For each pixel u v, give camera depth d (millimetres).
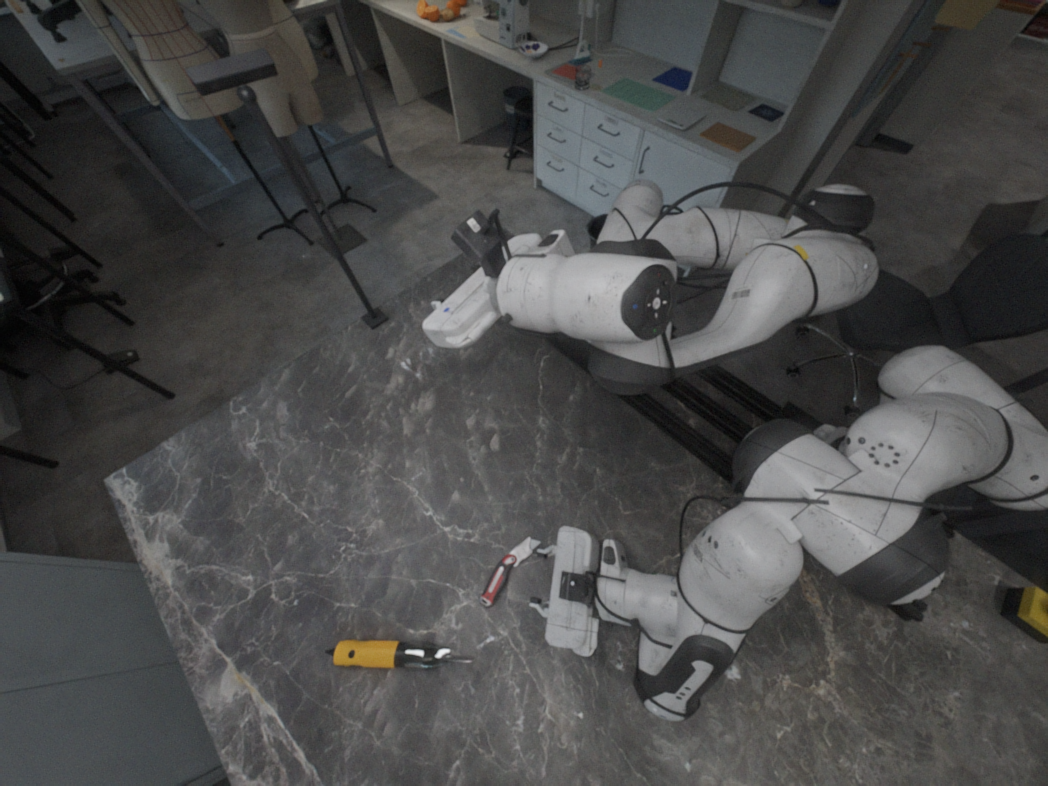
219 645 722
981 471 433
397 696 683
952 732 657
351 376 1036
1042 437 467
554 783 625
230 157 3110
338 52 3744
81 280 2285
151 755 858
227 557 802
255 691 687
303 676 698
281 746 648
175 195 2218
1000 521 1214
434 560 799
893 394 593
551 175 2676
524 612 750
